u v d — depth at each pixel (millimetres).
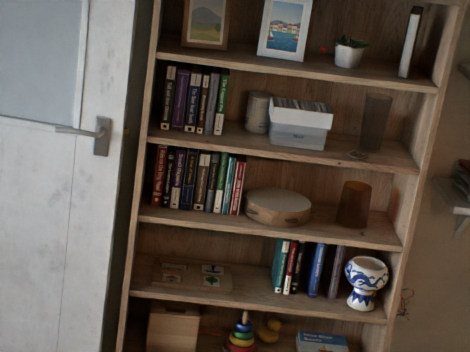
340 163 2539
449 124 2822
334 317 2699
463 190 2707
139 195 2548
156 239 2891
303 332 2936
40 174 2649
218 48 2534
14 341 2834
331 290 2769
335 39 2692
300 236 2610
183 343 2783
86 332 2797
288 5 2521
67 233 2700
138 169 2523
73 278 2744
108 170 2622
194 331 2771
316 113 2538
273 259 2872
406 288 3007
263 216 2637
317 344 2877
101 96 2554
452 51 2436
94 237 2694
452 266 2984
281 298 2736
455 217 2927
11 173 2658
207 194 2646
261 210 2636
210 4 2511
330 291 2771
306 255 2923
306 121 2545
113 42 2502
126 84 2535
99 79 2539
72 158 2623
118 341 2700
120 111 2562
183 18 2501
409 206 2619
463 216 2923
